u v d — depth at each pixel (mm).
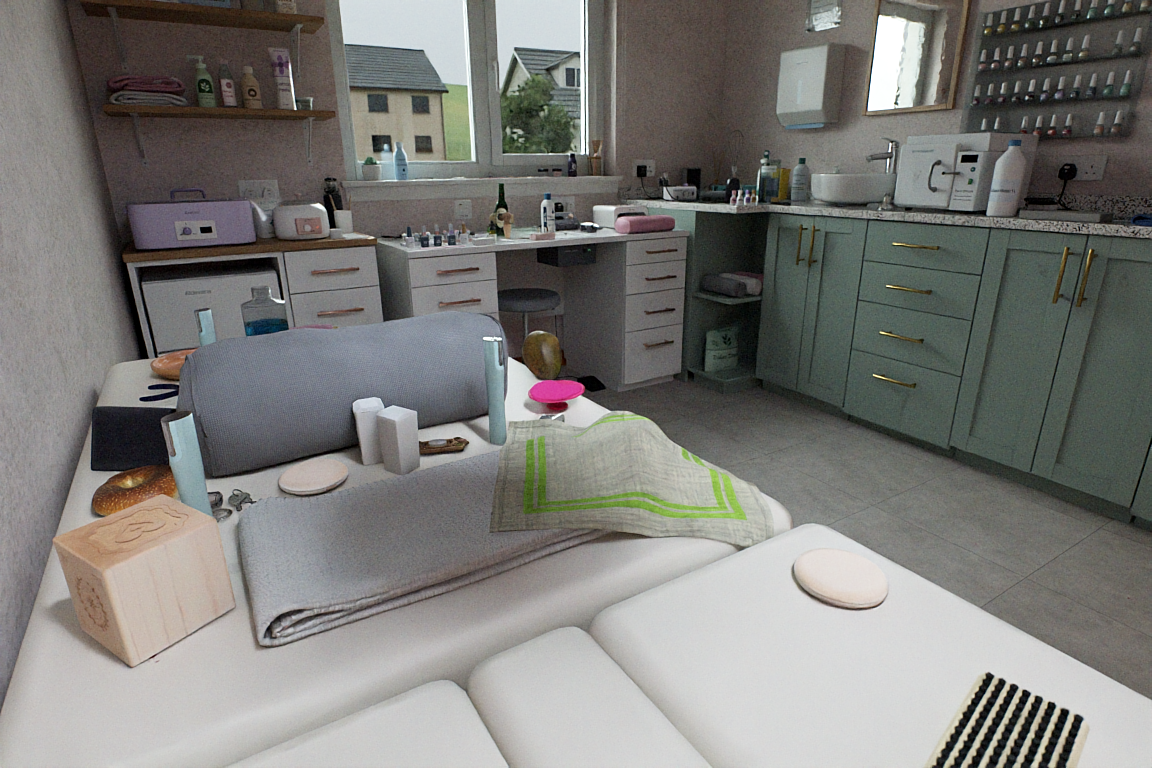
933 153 2225
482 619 538
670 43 3351
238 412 750
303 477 750
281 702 457
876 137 2889
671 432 2626
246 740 437
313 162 2624
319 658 493
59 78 1610
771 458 2382
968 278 2143
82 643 510
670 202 3076
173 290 2125
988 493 2108
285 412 780
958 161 2163
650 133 3440
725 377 3025
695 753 417
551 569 601
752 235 3172
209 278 2176
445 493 704
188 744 425
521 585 579
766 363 2999
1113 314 1822
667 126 3484
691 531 659
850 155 3016
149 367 1241
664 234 2903
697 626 524
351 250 2371
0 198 846
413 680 495
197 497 595
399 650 504
